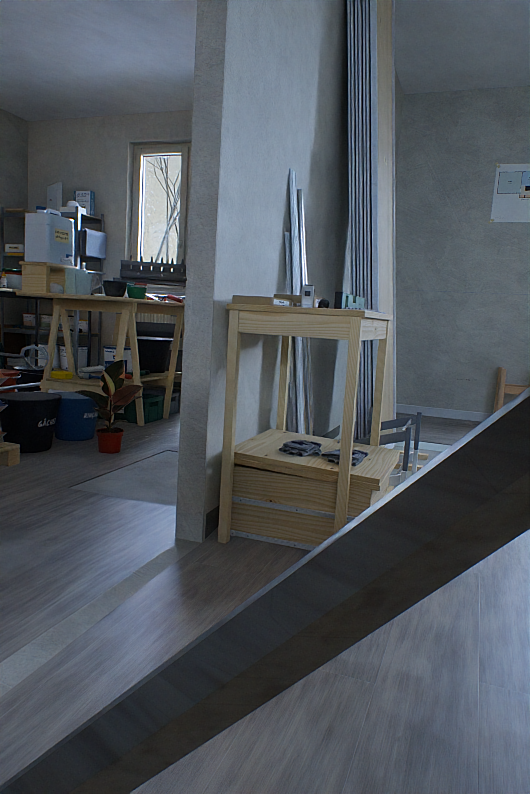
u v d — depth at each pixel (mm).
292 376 2363
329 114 2723
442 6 3321
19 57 4348
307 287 1765
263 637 80
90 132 5620
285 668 80
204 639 86
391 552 72
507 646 1357
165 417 3975
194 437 1833
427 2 3289
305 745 1003
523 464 66
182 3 3454
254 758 967
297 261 2354
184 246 5486
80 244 5509
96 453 2929
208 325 1776
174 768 935
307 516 1843
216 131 1704
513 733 1064
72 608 1412
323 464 1832
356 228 2784
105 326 5788
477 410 4666
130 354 3916
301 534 1856
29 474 2500
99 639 1287
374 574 73
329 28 2587
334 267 3102
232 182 1805
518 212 4418
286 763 960
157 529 1957
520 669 1268
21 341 6048
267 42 1951
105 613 1397
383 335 2088
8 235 5761
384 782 932
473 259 4561
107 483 2455
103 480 2494
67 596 1469
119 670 1181
